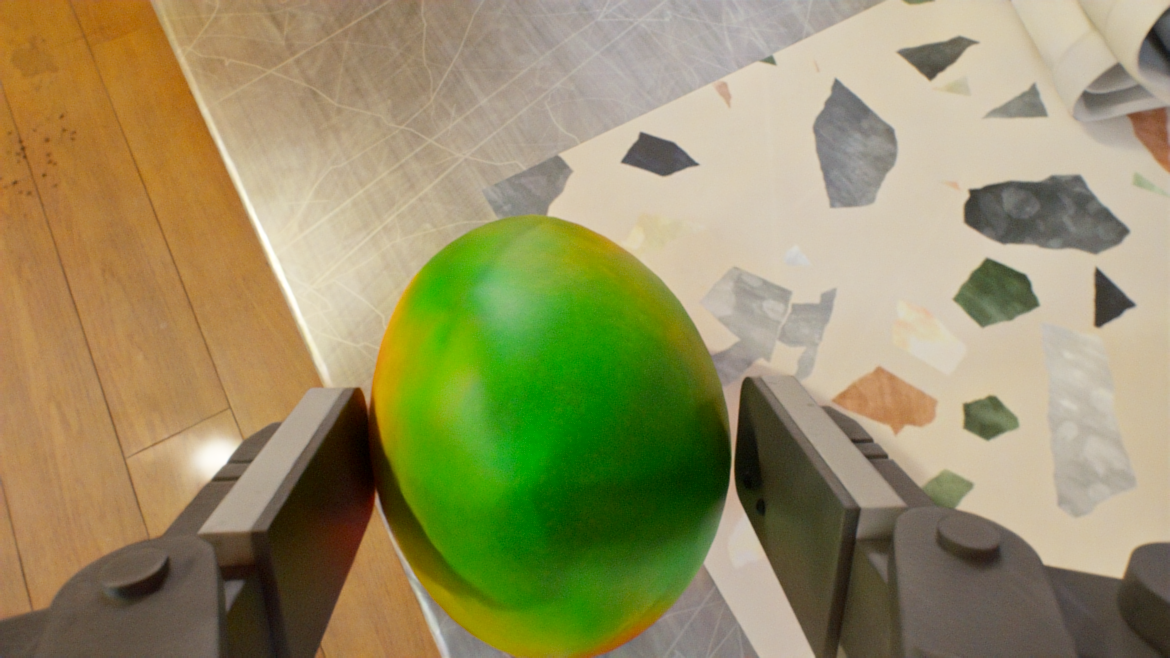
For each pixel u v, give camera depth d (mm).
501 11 215
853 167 192
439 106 201
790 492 84
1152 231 184
